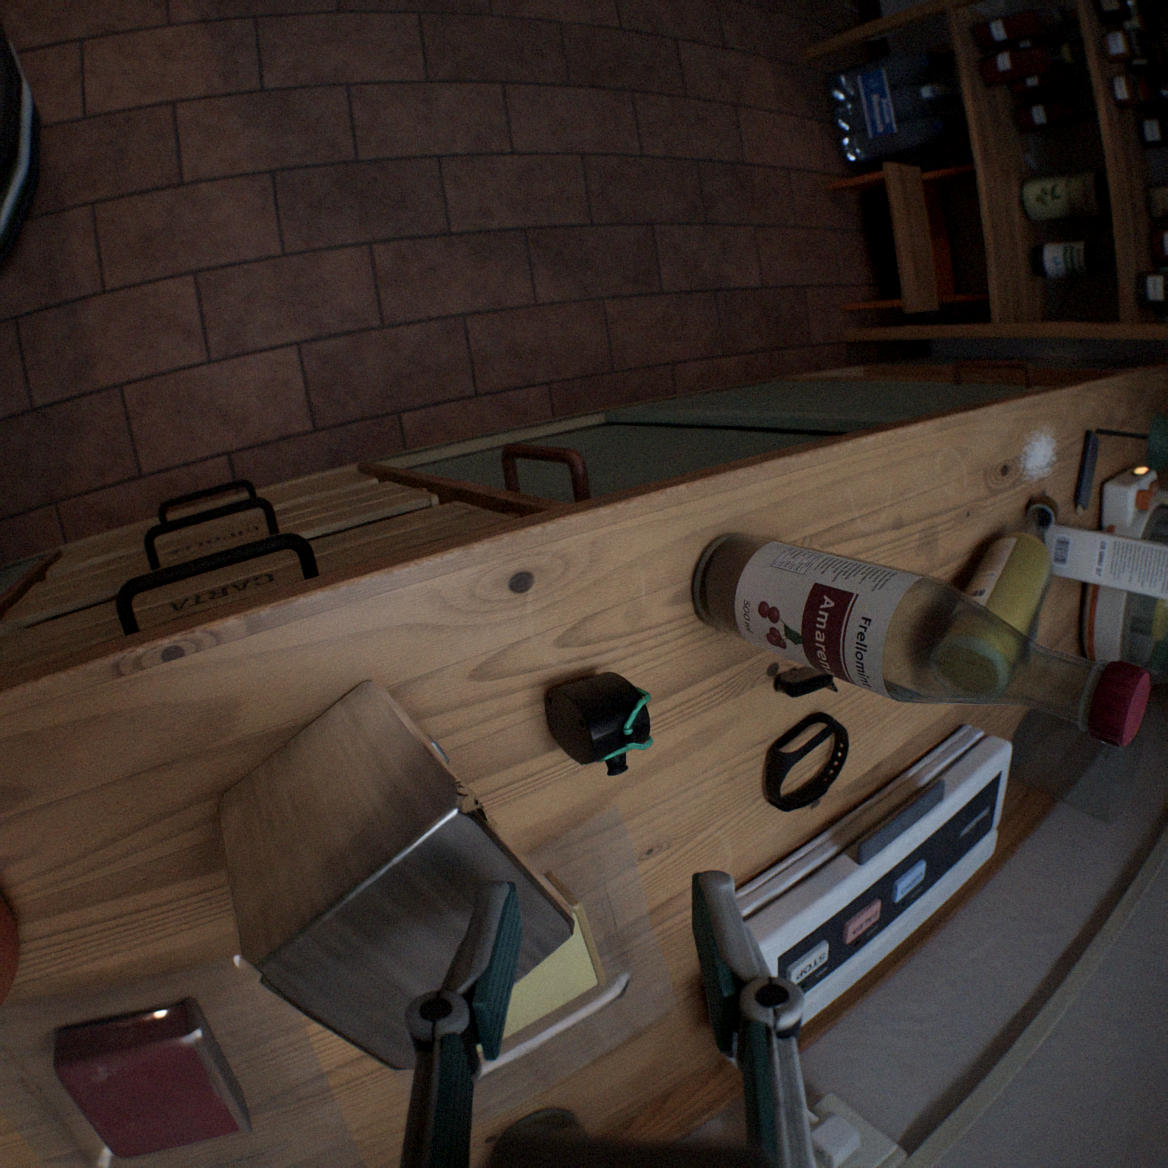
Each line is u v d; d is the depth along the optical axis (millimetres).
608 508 388
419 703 352
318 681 322
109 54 770
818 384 1309
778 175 1494
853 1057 561
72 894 270
